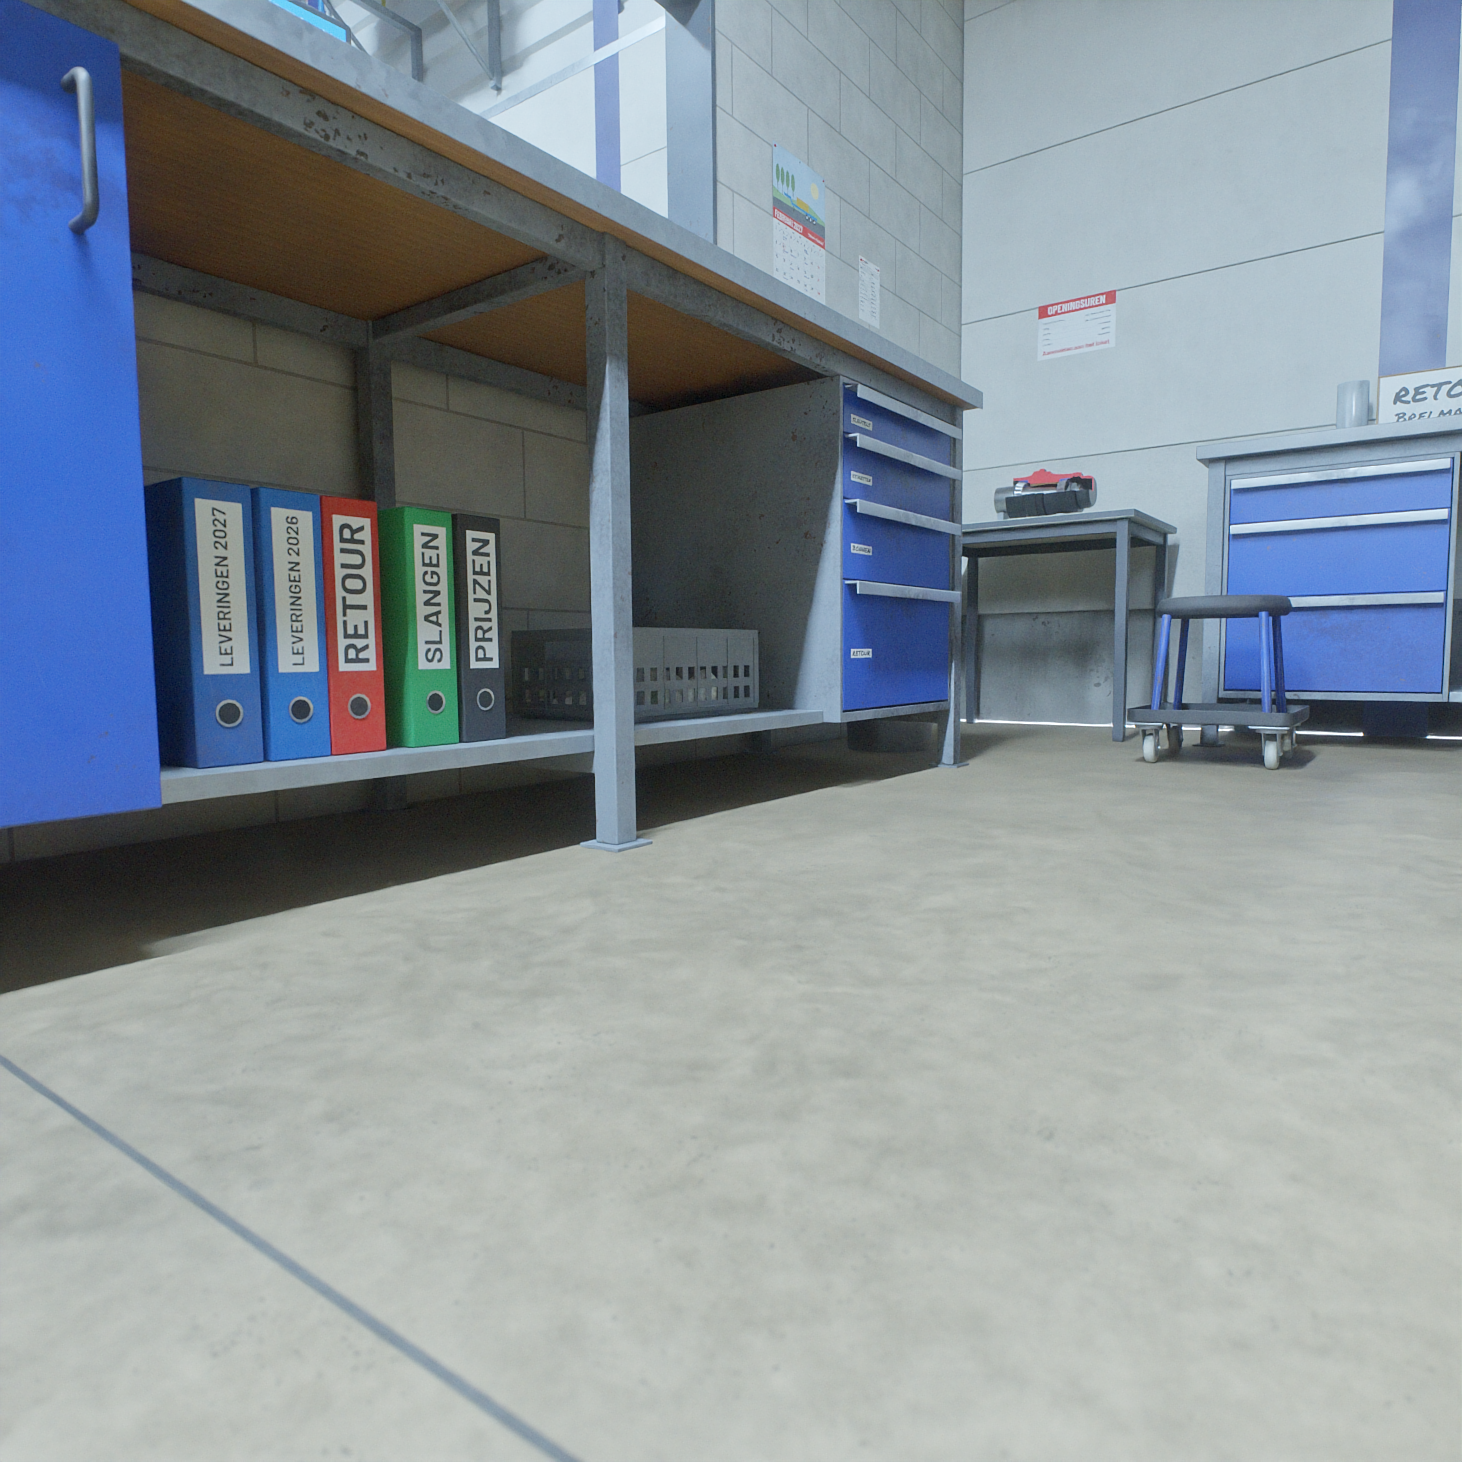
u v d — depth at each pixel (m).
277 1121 0.613
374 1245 0.483
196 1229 0.497
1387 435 2.568
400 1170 0.554
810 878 1.263
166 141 1.132
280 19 0.956
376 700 1.224
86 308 0.856
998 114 3.821
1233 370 3.396
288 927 1.056
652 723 1.690
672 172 2.694
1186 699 3.570
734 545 2.133
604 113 5.044
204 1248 0.481
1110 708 3.736
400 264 1.498
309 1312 0.434
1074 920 1.054
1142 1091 0.644
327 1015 0.795
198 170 1.201
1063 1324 0.421
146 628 0.908
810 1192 0.527
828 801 1.915
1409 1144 0.571
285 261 1.482
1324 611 2.722
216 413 1.600
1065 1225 0.494
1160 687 2.469
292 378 1.702
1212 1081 0.658
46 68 0.823
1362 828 1.573
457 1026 0.769
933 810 1.795
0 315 0.806
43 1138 0.593
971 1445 0.357
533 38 5.314
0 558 0.813
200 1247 0.482
